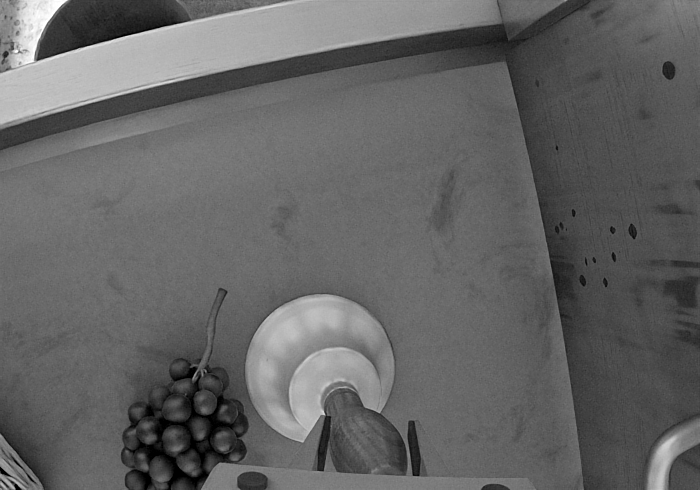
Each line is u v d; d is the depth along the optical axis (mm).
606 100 261
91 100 288
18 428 313
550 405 364
